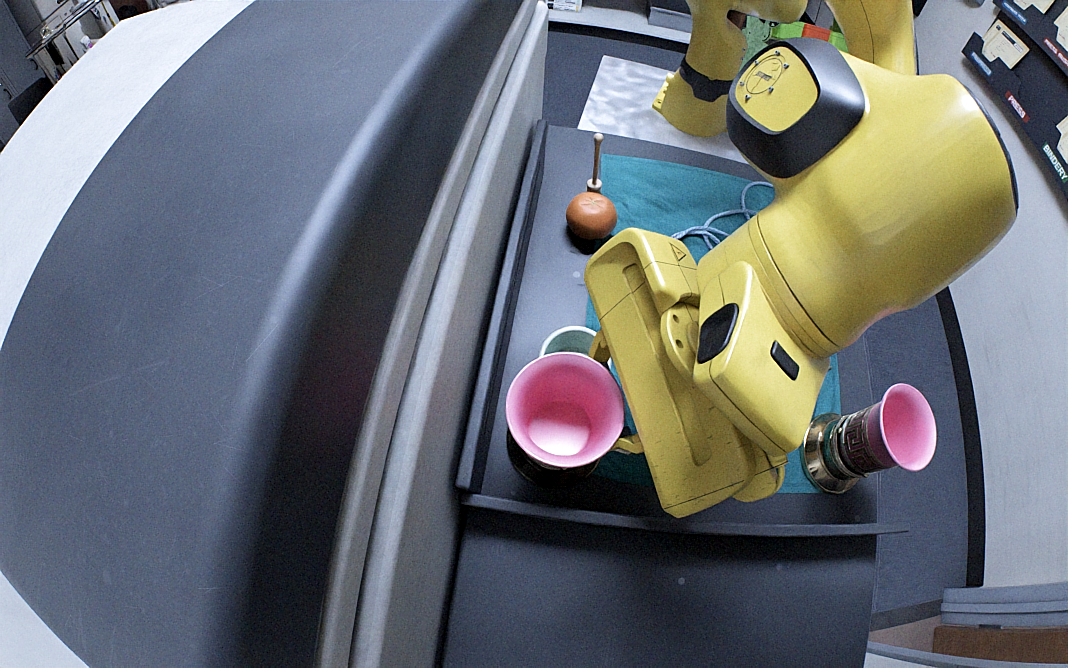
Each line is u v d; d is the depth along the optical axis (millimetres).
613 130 798
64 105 218
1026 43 695
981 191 103
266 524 103
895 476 1223
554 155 606
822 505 414
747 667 342
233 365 106
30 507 78
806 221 169
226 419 100
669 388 267
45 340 105
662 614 370
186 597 79
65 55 670
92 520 82
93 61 248
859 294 159
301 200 131
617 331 303
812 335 179
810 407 180
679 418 259
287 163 138
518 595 376
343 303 140
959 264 125
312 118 150
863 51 230
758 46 1769
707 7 559
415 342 233
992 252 1181
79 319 109
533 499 415
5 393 93
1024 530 813
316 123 148
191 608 78
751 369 168
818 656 341
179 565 82
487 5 226
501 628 362
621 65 910
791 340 184
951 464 1234
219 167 139
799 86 164
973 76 1110
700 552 396
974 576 989
